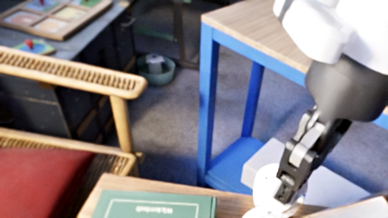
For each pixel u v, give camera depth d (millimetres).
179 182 1316
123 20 1322
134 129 1468
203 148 1095
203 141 1072
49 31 1049
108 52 1241
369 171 1629
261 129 1670
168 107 1627
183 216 360
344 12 221
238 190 1170
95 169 796
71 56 1011
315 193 1112
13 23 1035
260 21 834
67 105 1026
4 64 669
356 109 242
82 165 714
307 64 726
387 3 201
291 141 244
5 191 595
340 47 190
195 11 2484
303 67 719
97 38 1143
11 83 924
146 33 1792
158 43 2035
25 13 1110
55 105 978
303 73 730
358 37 216
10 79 914
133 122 1497
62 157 692
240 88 1889
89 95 1153
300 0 212
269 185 333
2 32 1015
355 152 1711
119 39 1317
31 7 1125
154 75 1666
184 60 1879
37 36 1044
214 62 871
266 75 2057
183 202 373
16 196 595
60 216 633
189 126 1564
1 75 906
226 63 2050
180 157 1412
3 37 1001
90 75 709
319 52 189
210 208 376
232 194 434
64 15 1157
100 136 1283
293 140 245
